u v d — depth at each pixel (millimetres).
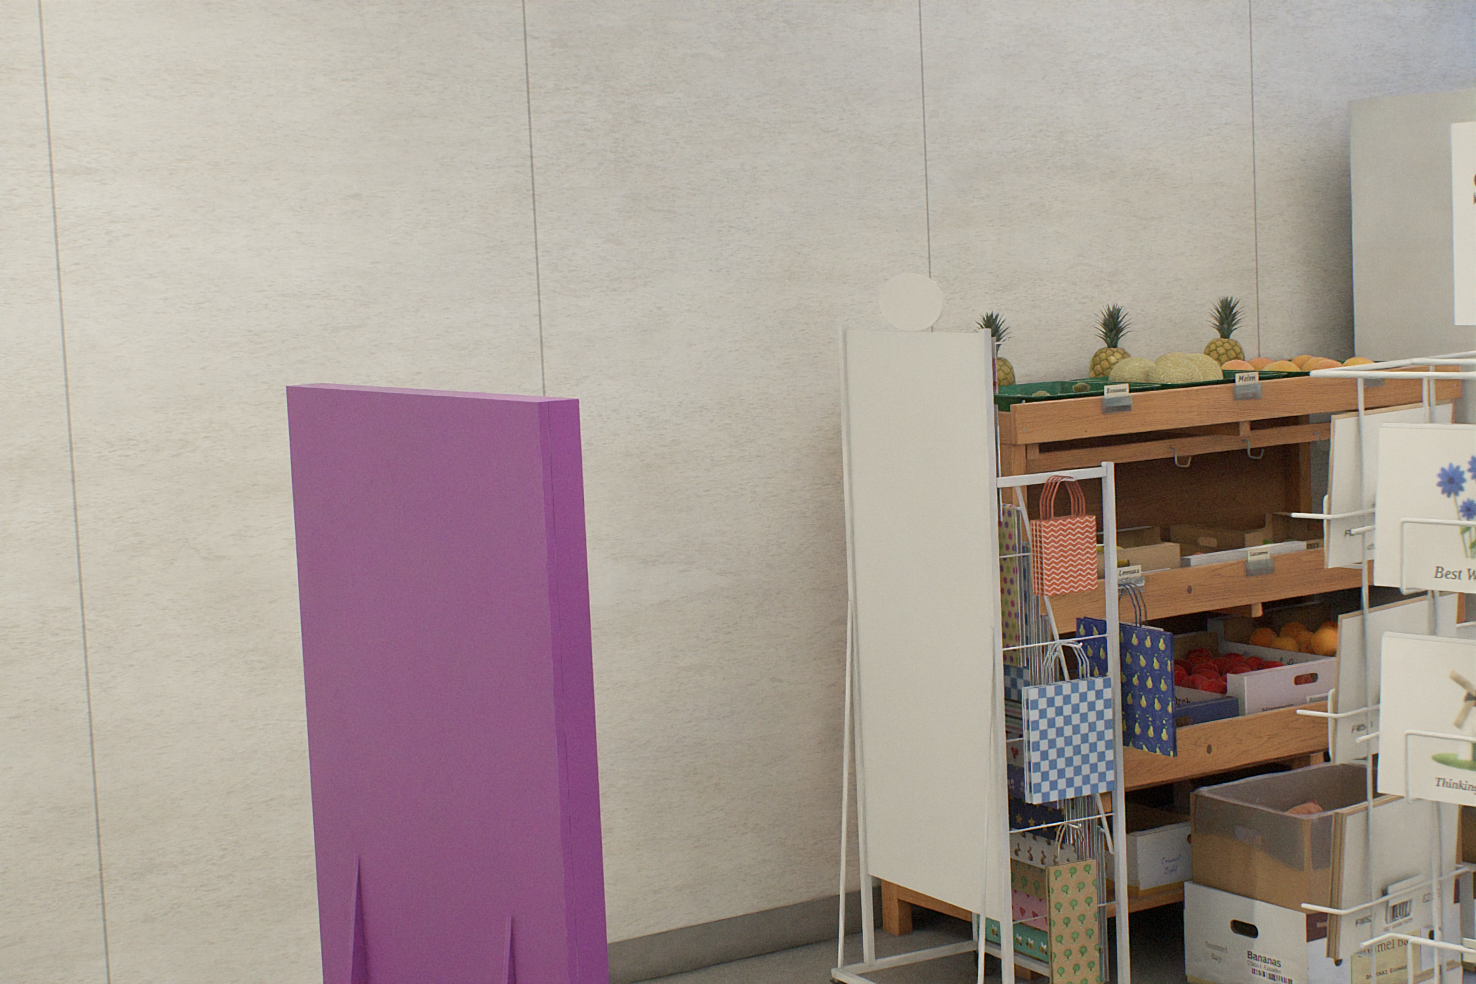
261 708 5935
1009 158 6991
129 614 5755
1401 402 6903
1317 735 6500
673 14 6409
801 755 6742
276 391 5910
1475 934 6254
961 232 6920
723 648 6594
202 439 5822
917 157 6829
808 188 6651
